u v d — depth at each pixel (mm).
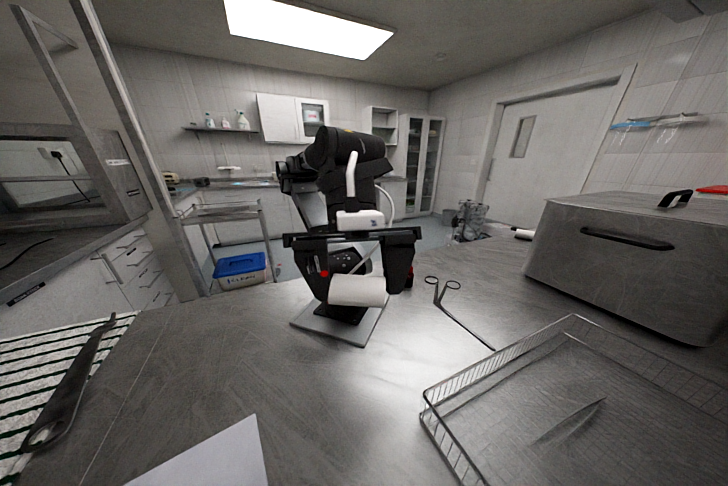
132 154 1047
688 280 320
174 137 2375
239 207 1429
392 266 239
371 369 306
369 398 269
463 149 3047
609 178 1831
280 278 1851
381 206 3129
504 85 2417
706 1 205
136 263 1049
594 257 410
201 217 1231
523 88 2261
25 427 237
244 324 388
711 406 261
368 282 231
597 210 393
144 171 1088
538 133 2340
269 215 2528
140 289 1037
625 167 1739
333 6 1483
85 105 928
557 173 2259
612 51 1684
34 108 877
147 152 1093
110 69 923
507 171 2708
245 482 199
